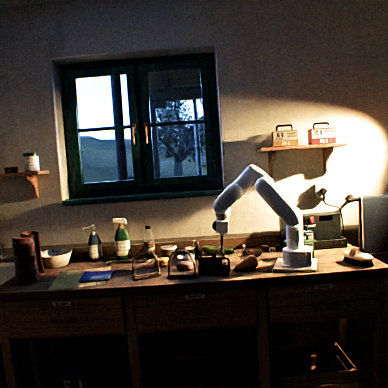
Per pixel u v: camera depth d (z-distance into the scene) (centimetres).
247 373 207.5
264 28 214.2
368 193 221.7
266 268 177.0
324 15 213.5
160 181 232.8
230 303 165.3
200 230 223.7
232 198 175.7
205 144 231.0
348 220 223.0
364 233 211.9
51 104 217.9
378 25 213.6
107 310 165.7
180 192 220.2
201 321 166.0
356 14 213.2
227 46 215.1
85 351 205.6
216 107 231.5
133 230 223.8
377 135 219.1
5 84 216.9
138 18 213.9
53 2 212.9
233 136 219.1
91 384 186.1
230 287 163.7
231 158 220.1
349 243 224.1
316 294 164.9
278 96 217.2
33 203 222.4
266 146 219.5
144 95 228.6
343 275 163.2
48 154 220.1
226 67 216.1
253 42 214.9
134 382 170.0
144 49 215.5
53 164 220.6
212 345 229.4
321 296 165.0
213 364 193.7
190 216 223.0
